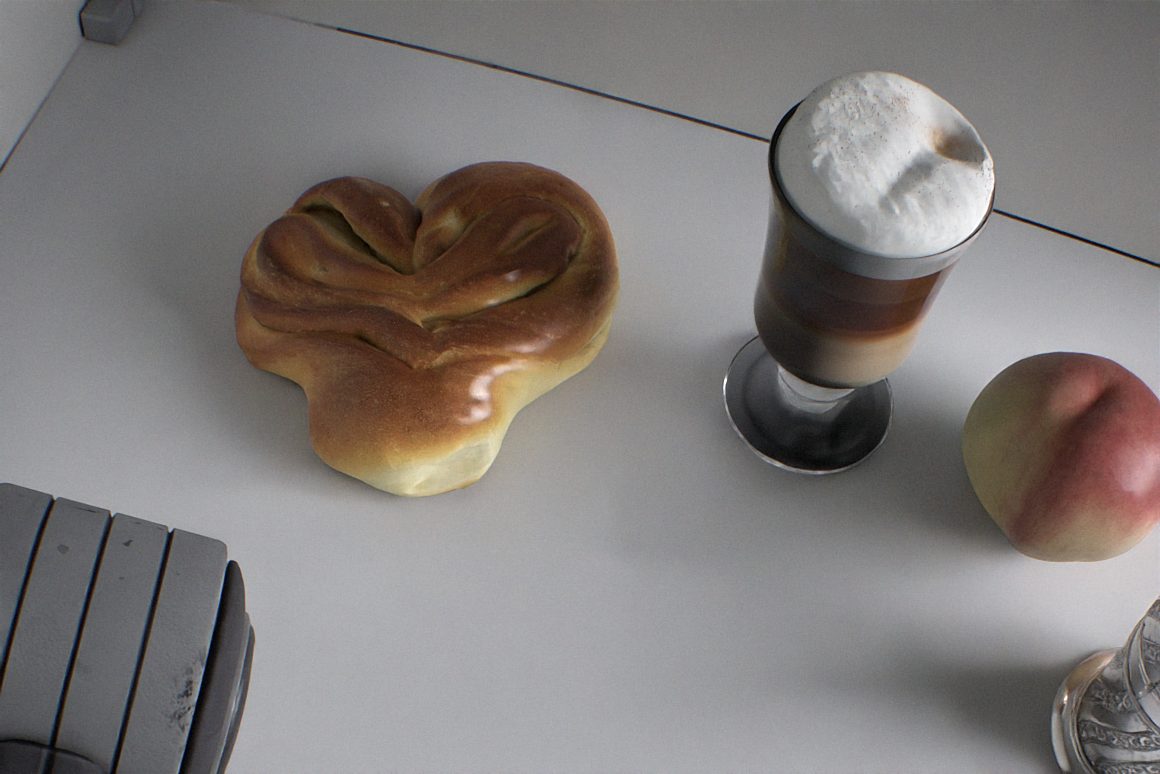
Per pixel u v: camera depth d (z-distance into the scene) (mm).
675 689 620
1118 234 714
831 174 514
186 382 645
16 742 259
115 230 669
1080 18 609
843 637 636
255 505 629
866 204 514
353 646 612
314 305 617
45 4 658
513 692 612
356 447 613
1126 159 671
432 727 604
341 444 615
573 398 662
